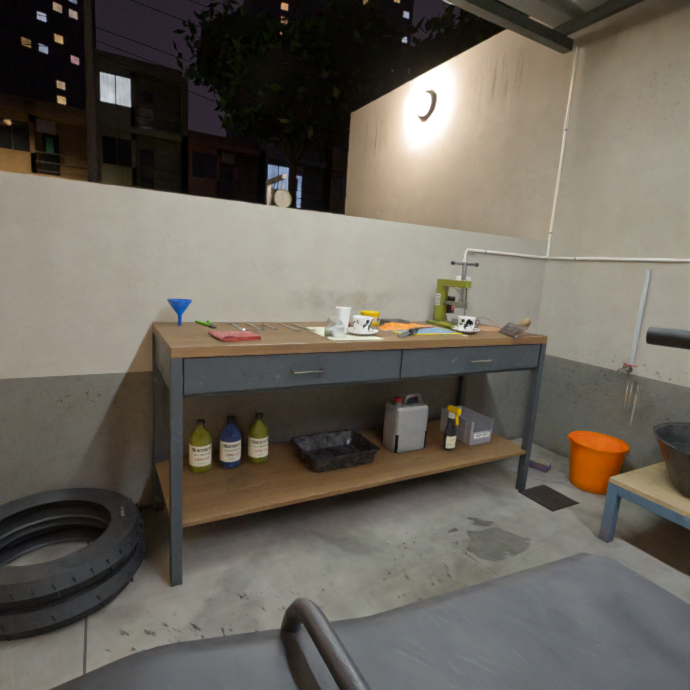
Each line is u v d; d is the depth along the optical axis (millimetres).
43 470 1670
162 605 1369
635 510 2136
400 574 1578
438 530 1863
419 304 2375
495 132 3119
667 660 291
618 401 2429
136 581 1461
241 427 2019
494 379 2767
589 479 2270
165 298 1762
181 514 1415
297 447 1906
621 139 2375
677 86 2140
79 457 1720
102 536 1402
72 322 1625
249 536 1738
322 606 1407
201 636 1265
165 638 1252
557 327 2740
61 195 1538
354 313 2192
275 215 1911
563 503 2149
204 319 1850
